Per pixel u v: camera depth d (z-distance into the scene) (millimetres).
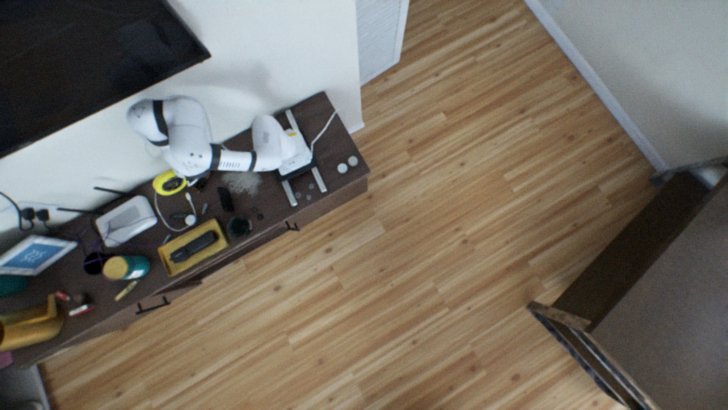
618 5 1385
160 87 718
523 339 1439
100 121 716
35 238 877
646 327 1036
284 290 1486
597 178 1597
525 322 1454
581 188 1586
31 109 539
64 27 452
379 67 1647
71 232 999
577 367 1414
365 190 1397
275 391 1396
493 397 1389
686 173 1434
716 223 1107
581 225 1547
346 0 779
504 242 1531
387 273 1501
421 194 1581
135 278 969
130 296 958
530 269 1504
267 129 745
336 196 1160
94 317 945
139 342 1440
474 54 1747
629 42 1420
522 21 1790
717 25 1124
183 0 567
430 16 1799
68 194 890
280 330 1449
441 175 1602
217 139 1039
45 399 1342
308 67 945
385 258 1516
